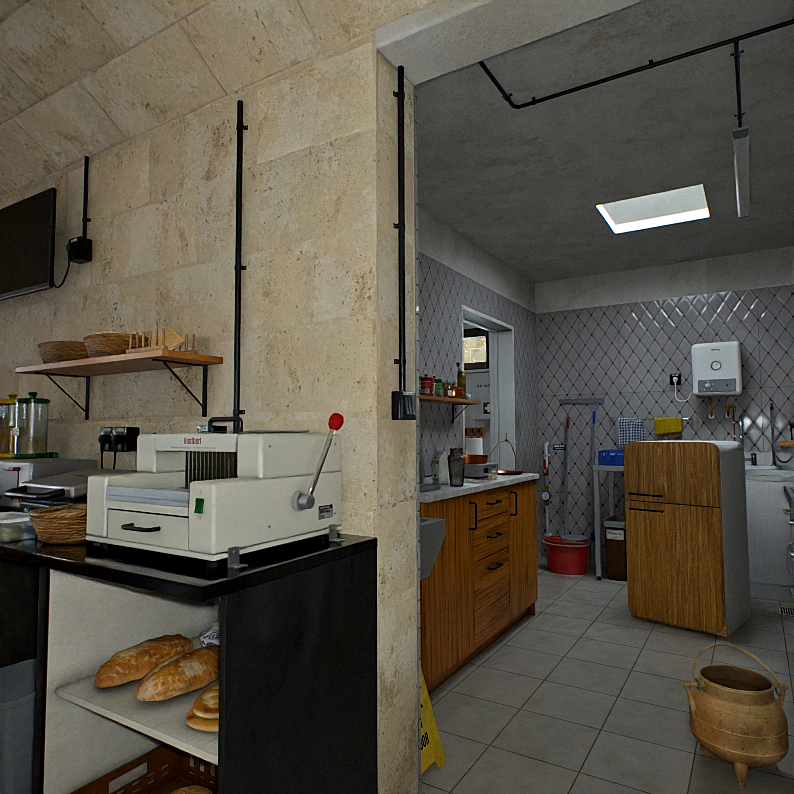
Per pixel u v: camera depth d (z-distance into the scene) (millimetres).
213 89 2016
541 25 1602
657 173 3198
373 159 1678
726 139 2828
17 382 2698
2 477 2050
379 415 1639
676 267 4905
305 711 1328
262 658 1220
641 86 2390
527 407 5214
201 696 1338
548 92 2429
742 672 2105
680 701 2495
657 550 3499
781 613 3681
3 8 1979
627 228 4122
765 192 3461
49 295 2586
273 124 1898
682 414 4813
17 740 1727
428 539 2015
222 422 1957
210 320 2013
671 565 3442
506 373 4961
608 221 3967
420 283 3593
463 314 4314
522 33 1634
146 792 1673
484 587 2966
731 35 2084
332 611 1425
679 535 3414
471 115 2603
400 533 1709
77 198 2503
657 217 4020
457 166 3102
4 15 2005
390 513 1667
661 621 3467
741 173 3064
